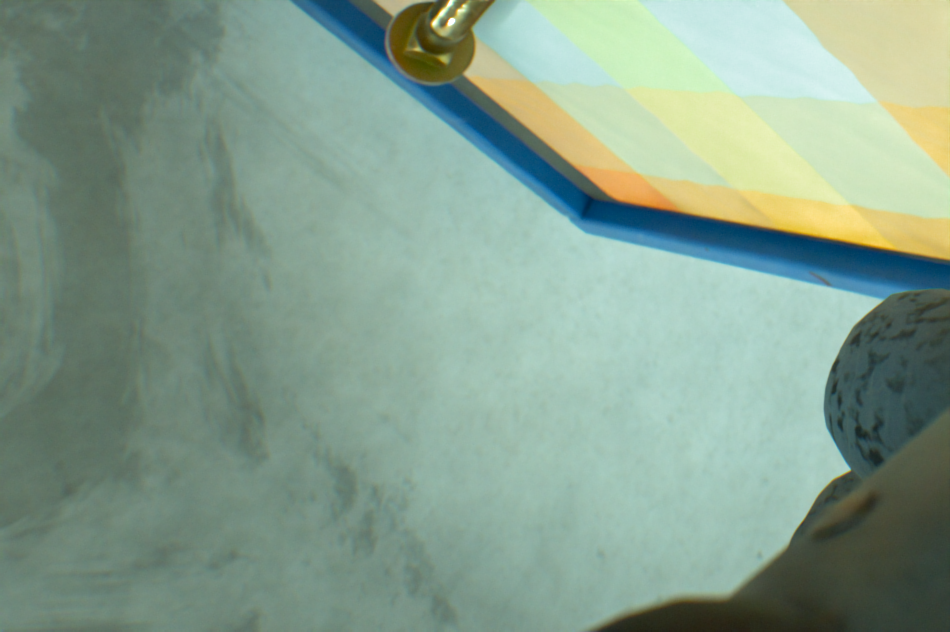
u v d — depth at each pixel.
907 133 0.269
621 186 0.415
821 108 0.280
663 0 0.272
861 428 0.086
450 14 0.307
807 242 0.371
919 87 0.248
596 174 0.417
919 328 0.087
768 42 0.264
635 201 0.422
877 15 0.231
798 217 0.352
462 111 0.420
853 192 0.315
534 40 0.335
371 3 0.381
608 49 0.314
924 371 0.084
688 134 0.338
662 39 0.291
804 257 0.368
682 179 0.375
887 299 0.092
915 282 0.335
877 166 0.293
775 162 0.324
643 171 0.388
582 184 0.441
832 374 0.090
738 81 0.290
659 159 0.370
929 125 0.260
